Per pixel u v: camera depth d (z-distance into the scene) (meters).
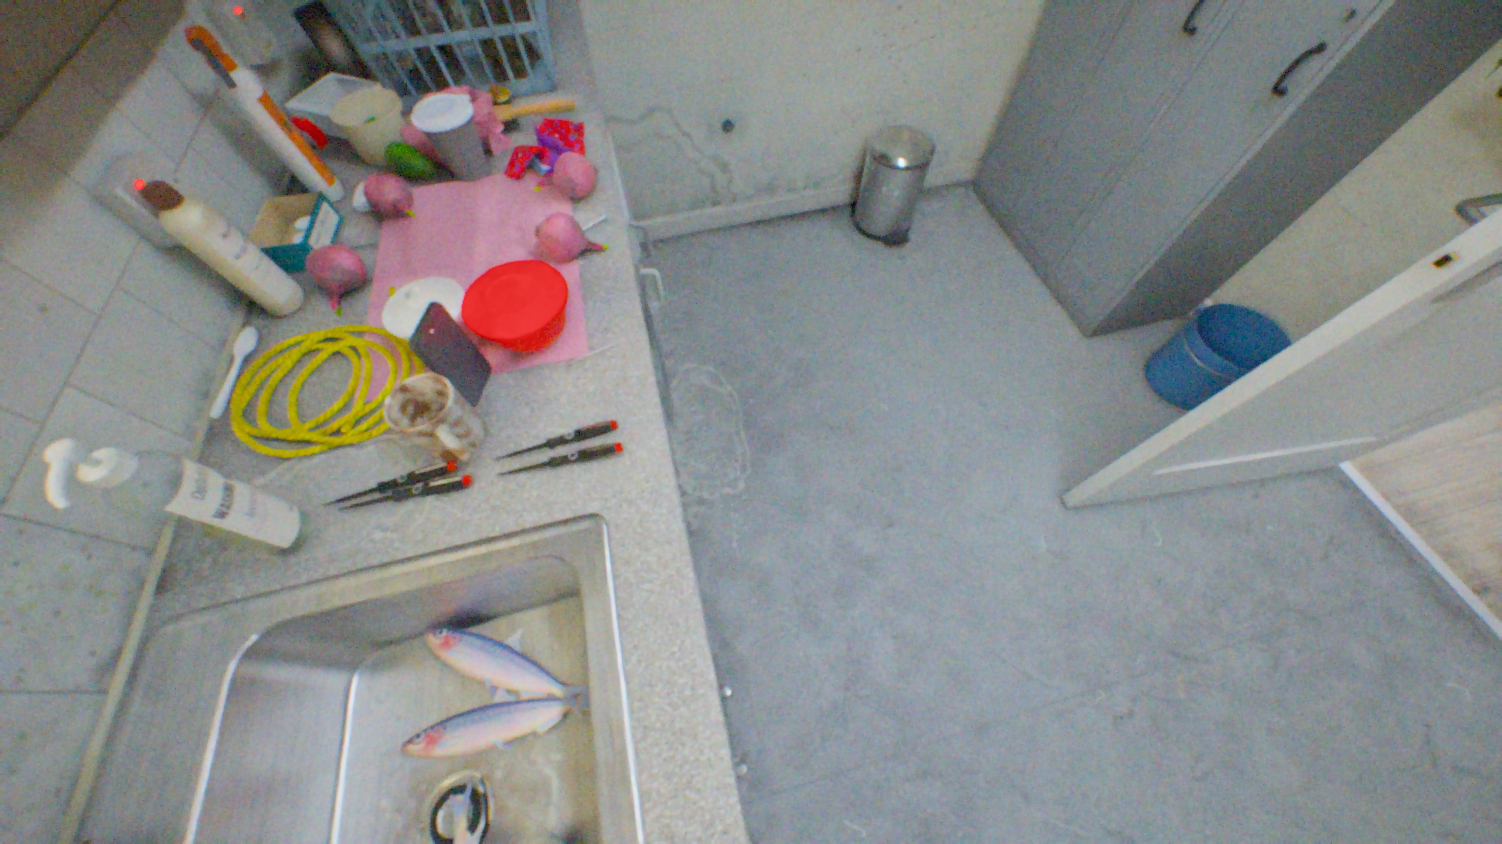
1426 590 1.406
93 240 0.604
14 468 0.488
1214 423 1.061
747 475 1.612
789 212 2.232
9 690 0.451
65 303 0.561
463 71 1.127
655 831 0.461
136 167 0.638
